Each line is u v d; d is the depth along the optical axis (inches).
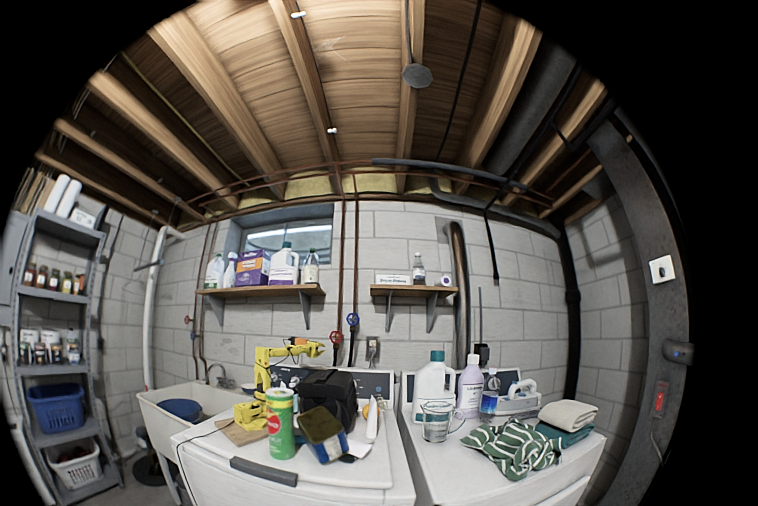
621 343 15.03
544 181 29.33
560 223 32.06
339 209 46.81
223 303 48.93
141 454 36.24
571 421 10.50
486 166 30.72
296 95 21.65
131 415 39.07
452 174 40.08
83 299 19.35
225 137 29.25
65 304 17.05
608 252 17.63
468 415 25.67
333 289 45.44
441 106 21.39
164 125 15.60
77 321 21.95
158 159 26.74
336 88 20.53
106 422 27.36
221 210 50.38
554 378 35.43
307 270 41.95
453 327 39.16
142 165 22.70
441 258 42.66
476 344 39.08
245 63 11.11
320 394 22.19
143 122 10.55
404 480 14.00
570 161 16.28
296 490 12.91
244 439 17.41
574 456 7.99
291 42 6.88
